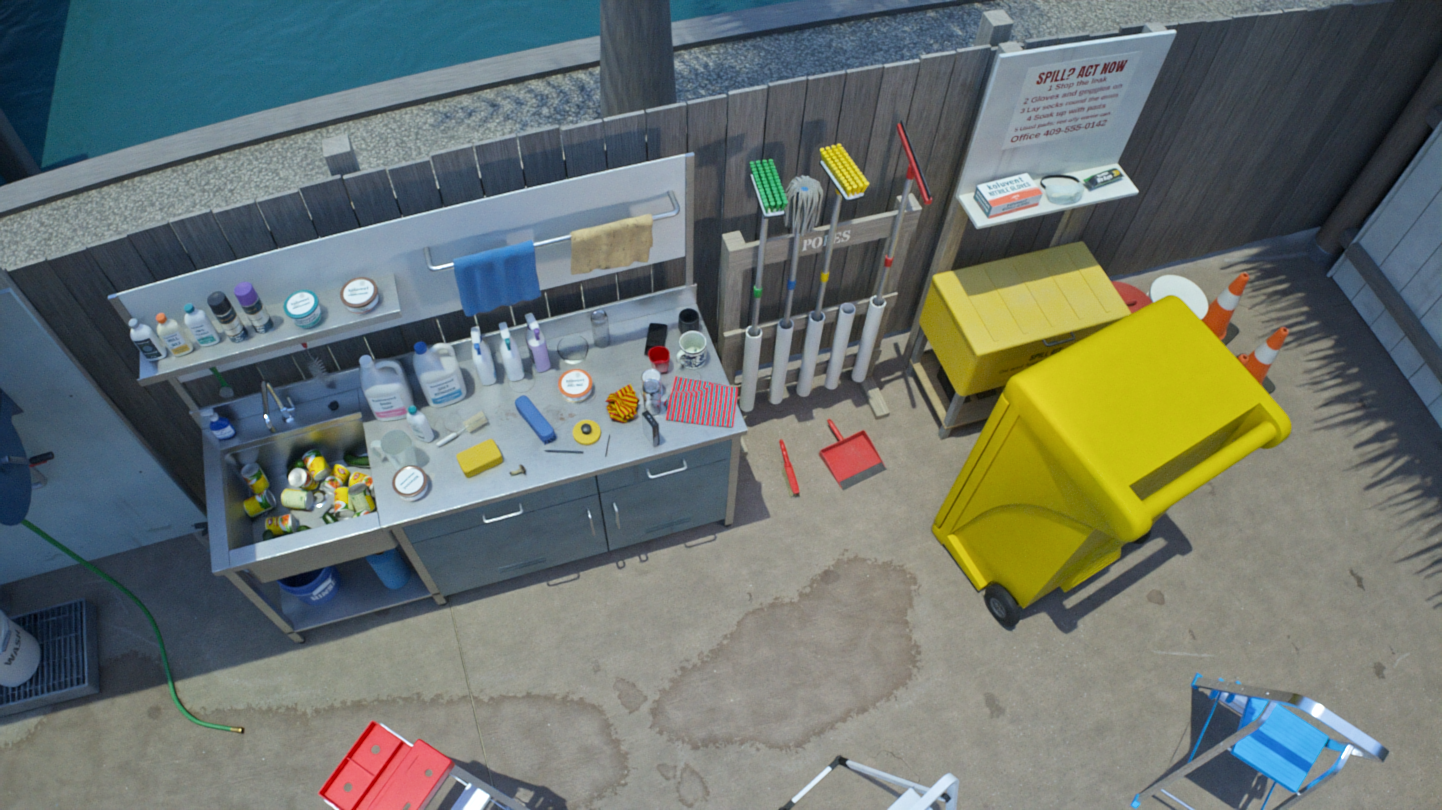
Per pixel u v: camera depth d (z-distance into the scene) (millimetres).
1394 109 4630
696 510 4154
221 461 3562
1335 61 4136
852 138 3688
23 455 3043
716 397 3731
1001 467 3693
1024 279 4237
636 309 3883
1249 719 3356
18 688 3834
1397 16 3971
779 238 3700
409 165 3132
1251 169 4717
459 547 3772
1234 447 3247
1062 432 3228
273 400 3627
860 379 4664
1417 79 4457
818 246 3803
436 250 3268
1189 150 4422
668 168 3292
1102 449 3192
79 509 3642
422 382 3547
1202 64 3899
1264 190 4935
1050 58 3307
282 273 3116
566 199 3265
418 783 2721
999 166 3746
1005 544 3956
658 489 3882
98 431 3306
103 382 3467
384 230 3113
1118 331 3440
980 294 4192
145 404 3651
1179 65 3865
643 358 3829
